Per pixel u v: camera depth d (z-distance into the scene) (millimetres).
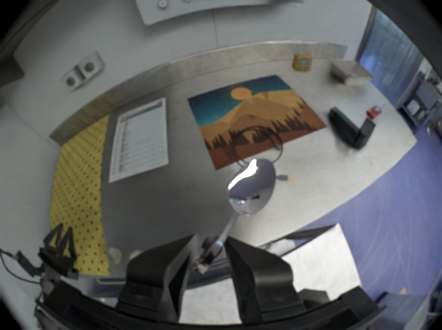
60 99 374
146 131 463
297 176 361
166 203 360
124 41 350
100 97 465
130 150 437
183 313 351
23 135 292
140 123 484
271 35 501
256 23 440
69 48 242
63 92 362
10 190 192
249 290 81
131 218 349
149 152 426
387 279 710
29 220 268
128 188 386
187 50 484
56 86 319
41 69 212
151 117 489
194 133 442
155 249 78
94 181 405
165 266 59
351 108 448
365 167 349
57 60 242
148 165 407
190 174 388
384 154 358
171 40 424
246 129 429
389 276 717
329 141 395
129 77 485
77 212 363
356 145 371
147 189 380
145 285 51
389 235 910
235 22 423
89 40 271
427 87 704
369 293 712
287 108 454
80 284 397
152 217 347
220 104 481
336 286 339
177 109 495
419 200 945
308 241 448
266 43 508
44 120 382
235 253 91
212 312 352
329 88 499
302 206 329
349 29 453
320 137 403
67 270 151
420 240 734
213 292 383
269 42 507
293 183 355
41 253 150
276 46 528
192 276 895
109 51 352
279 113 447
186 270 93
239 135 419
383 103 463
